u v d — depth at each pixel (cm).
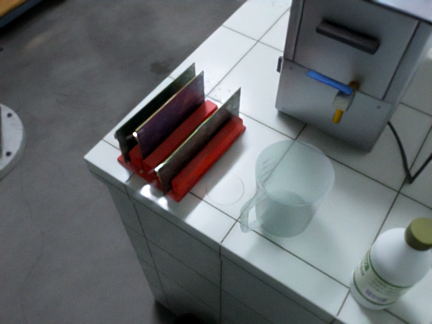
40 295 145.5
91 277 149.1
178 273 98.9
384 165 75.7
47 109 193.9
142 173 73.5
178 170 70.2
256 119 81.8
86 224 160.8
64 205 165.5
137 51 216.4
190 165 70.9
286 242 67.3
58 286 147.3
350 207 70.8
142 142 68.9
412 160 76.3
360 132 72.8
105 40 221.2
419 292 62.7
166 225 78.1
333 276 64.1
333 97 70.7
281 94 77.6
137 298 144.9
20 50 216.9
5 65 210.5
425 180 73.9
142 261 112.8
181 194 70.8
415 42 55.5
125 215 89.8
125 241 156.9
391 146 78.1
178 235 78.1
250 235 68.0
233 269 73.6
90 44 219.5
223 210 70.5
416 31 54.4
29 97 198.2
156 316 141.5
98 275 149.5
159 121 69.9
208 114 77.5
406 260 49.1
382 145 78.2
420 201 71.5
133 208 82.7
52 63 211.3
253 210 70.5
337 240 67.4
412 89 86.3
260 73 89.0
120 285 147.5
